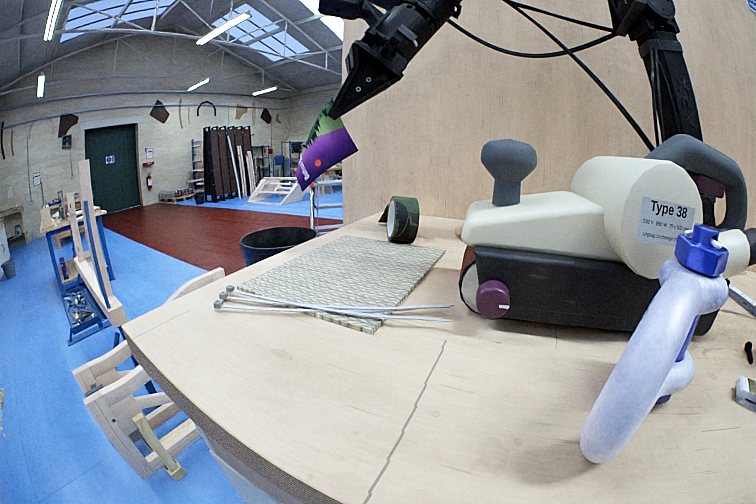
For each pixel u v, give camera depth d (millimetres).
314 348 190
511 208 209
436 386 156
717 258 74
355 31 532
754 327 126
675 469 63
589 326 180
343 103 290
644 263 140
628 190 136
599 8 308
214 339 190
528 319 195
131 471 646
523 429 120
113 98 5410
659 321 64
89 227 756
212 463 817
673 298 65
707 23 176
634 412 60
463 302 251
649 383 59
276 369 167
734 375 93
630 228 139
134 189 7128
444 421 131
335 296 254
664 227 129
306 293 258
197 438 858
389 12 254
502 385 153
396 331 211
